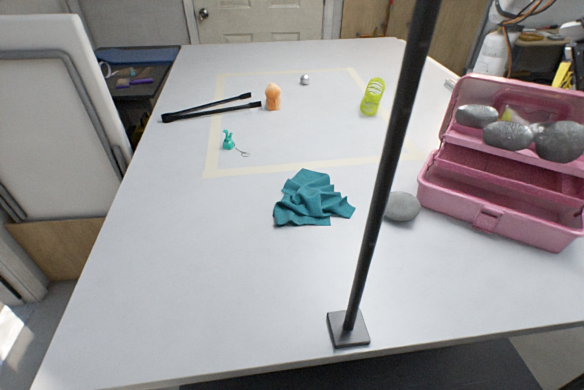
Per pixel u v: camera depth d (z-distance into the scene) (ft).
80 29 3.122
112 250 2.186
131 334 1.733
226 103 4.022
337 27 7.769
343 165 2.969
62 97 3.510
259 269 2.065
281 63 5.207
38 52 3.126
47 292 5.237
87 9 6.999
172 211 2.488
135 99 5.308
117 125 3.811
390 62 5.241
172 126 3.555
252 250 2.187
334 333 1.698
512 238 2.259
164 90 4.343
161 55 6.502
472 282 1.988
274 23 7.566
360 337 1.681
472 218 2.334
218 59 5.367
